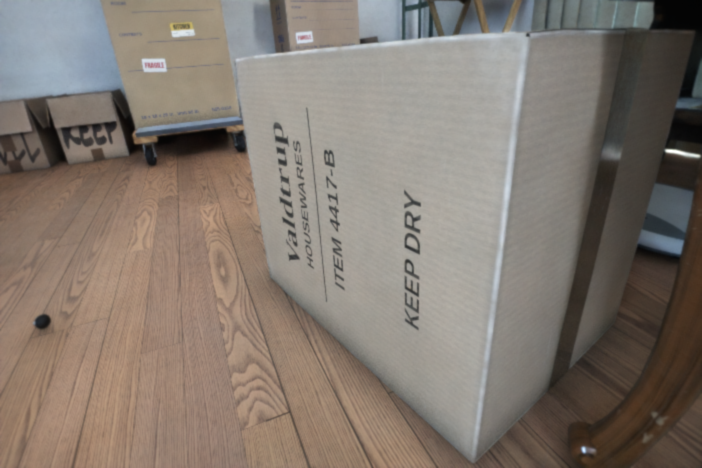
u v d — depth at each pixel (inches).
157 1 58.52
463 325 12.44
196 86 65.08
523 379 14.68
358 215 15.67
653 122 14.83
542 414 16.10
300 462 14.82
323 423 16.38
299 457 15.01
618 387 17.08
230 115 69.03
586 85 10.47
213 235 35.32
